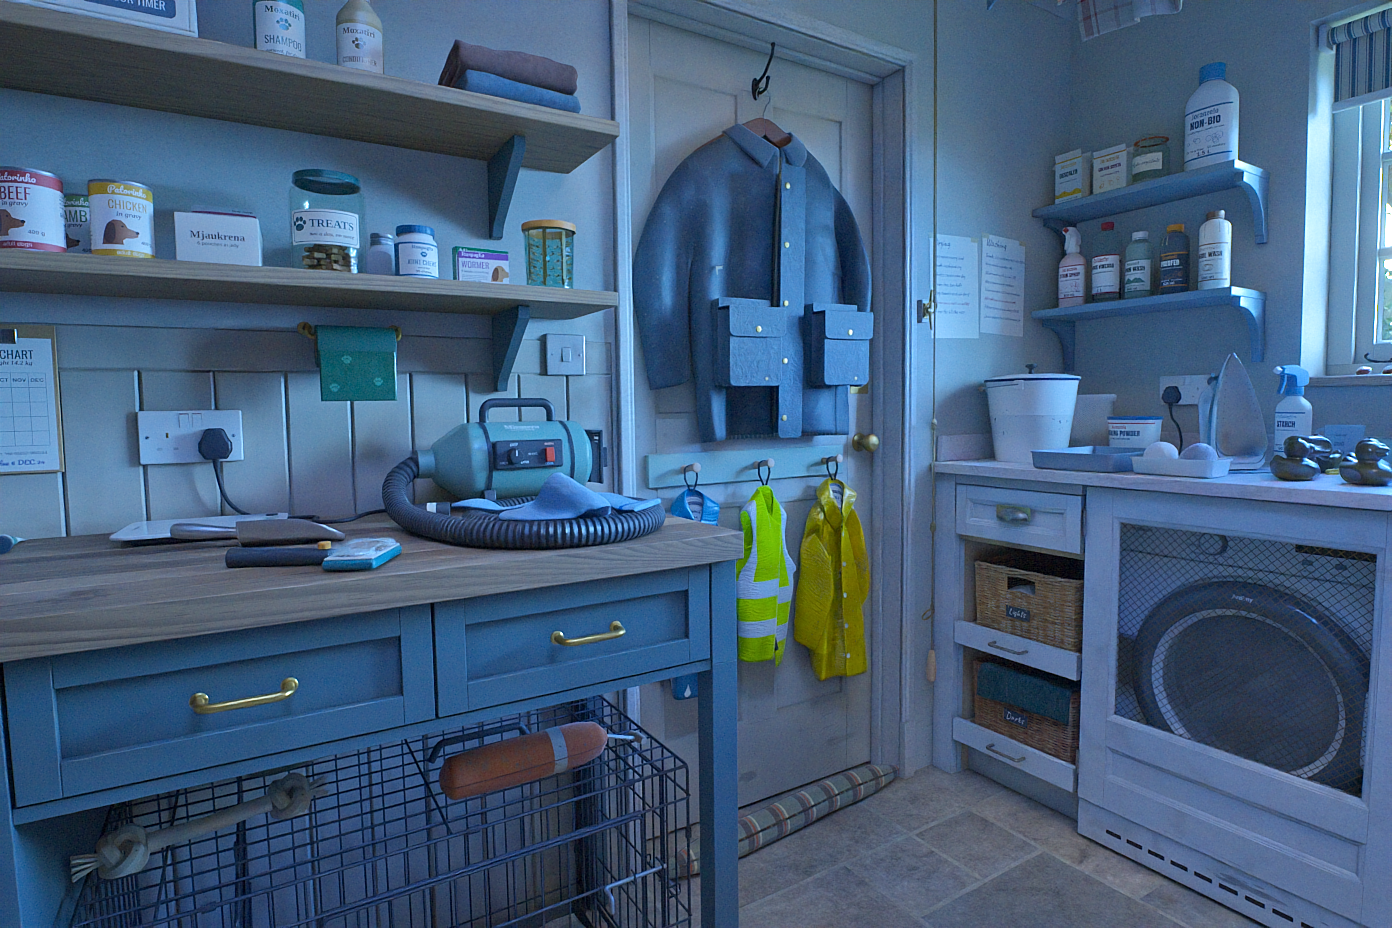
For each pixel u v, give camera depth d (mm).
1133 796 1697
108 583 808
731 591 1117
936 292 2038
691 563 1052
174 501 1205
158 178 1170
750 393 1864
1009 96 2251
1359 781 1397
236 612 763
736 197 1788
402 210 1365
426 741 1440
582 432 1411
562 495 999
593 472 1429
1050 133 2366
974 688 2123
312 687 833
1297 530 1403
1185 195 2092
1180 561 1695
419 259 1208
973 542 2149
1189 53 2099
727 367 1688
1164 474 1640
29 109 1083
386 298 1218
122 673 731
